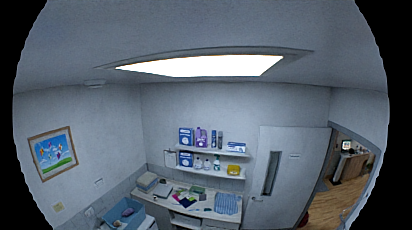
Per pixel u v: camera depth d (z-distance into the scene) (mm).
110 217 1197
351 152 2295
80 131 1155
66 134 976
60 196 747
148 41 227
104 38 178
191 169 1843
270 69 498
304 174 1434
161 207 1720
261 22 149
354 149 2451
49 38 100
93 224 1049
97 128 1383
